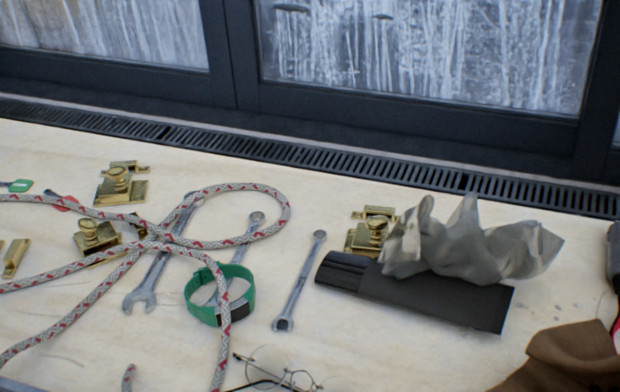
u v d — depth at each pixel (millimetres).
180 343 560
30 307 604
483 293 560
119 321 584
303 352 545
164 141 2281
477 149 2120
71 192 739
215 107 2433
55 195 733
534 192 2002
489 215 663
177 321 580
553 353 450
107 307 598
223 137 2277
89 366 547
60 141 824
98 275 631
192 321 579
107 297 608
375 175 2052
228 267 604
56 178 762
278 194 700
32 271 642
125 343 564
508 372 517
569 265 602
